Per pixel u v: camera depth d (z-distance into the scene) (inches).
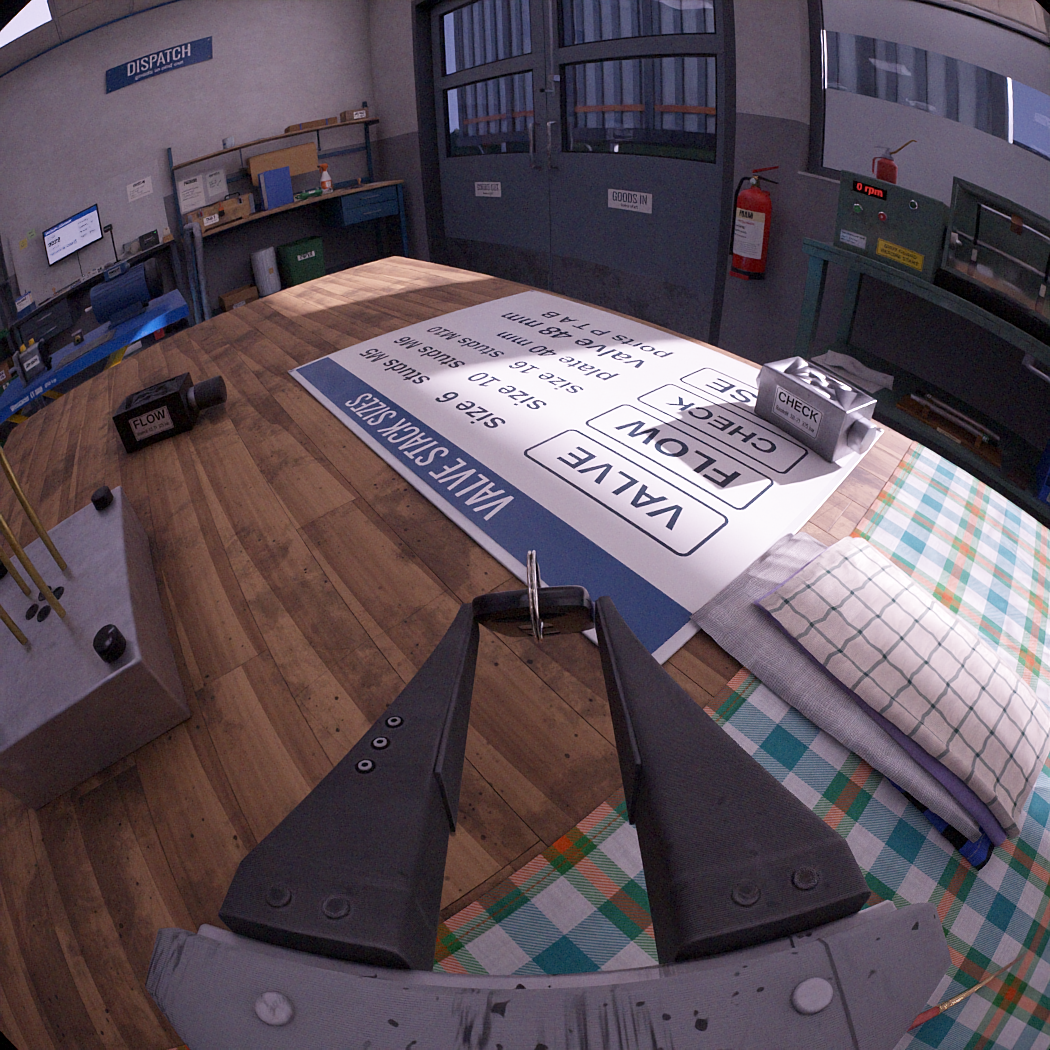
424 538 10.68
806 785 6.33
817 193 58.87
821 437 12.18
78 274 94.48
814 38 42.65
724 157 67.03
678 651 8.41
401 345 18.61
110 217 92.53
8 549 10.88
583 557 10.01
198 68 81.11
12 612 6.68
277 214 130.40
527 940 5.05
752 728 7.18
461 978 2.17
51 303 80.21
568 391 15.10
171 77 77.17
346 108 122.87
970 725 6.12
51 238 79.09
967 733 6.03
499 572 9.91
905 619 7.99
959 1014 2.63
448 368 16.68
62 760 5.51
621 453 12.59
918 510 10.82
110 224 84.96
